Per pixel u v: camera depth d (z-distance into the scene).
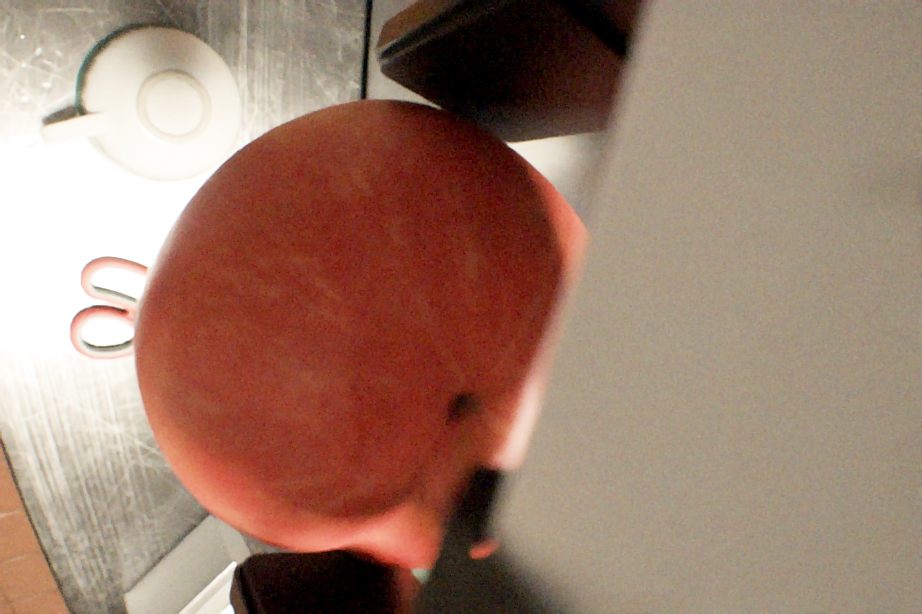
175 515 0.415
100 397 0.341
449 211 0.059
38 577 1.190
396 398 0.057
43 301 0.296
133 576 0.408
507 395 0.067
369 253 0.055
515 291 0.062
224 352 0.053
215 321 0.054
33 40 0.241
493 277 0.060
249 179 0.062
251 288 0.054
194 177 0.323
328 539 0.064
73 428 0.336
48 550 0.350
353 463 0.057
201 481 0.061
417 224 0.057
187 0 0.285
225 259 0.055
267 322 0.053
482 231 0.061
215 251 0.056
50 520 0.345
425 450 0.063
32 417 0.314
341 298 0.054
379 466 0.059
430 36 0.061
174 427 0.059
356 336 0.054
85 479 0.353
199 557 0.406
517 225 0.063
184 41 0.262
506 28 0.054
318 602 0.072
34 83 0.250
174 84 0.259
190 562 0.406
